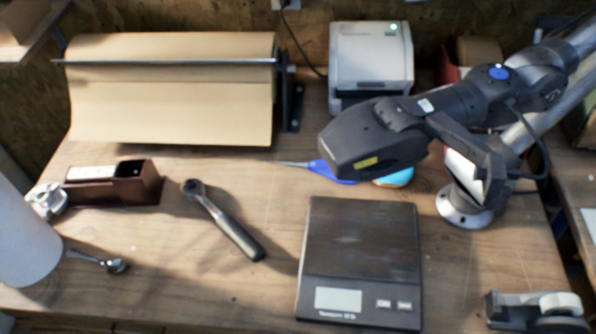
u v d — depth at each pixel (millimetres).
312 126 969
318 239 727
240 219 814
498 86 529
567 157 811
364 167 507
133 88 905
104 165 931
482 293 687
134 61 865
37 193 845
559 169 793
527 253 727
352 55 906
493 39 890
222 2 1008
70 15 1075
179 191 869
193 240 789
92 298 725
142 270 755
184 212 833
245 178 880
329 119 981
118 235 807
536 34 781
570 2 922
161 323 693
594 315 745
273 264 746
